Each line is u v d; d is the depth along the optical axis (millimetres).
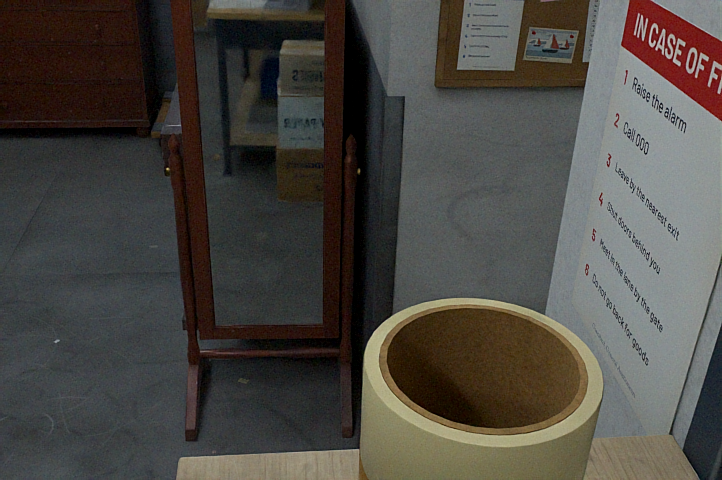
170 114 2694
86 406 2781
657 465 471
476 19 1996
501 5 1985
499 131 2173
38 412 2747
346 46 3321
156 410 2775
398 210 2264
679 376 569
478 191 2259
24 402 2789
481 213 2296
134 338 3127
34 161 4525
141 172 4443
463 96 2112
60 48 4530
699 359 546
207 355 2720
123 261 3621
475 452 279
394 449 299
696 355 549
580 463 304
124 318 3240
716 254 517
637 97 626
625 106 648
